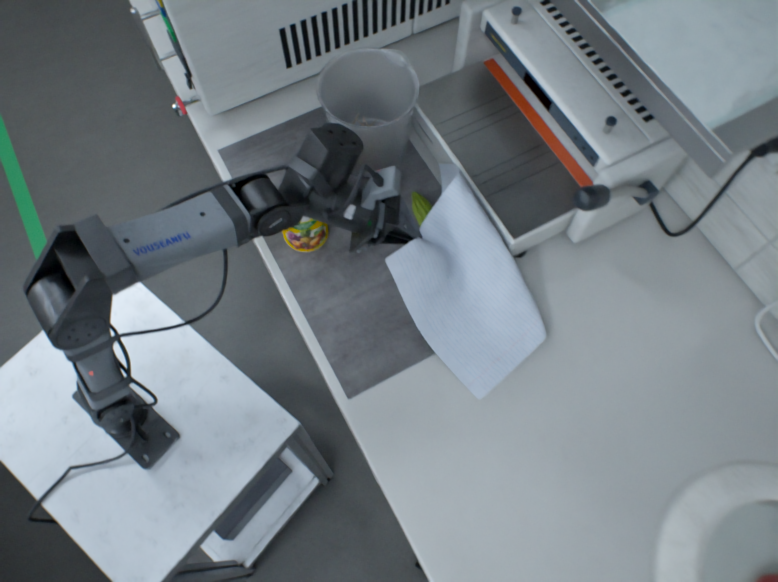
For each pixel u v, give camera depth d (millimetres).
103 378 787
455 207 927
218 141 1085
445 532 827
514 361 921
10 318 1905
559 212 944
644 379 914
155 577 903
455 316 942
